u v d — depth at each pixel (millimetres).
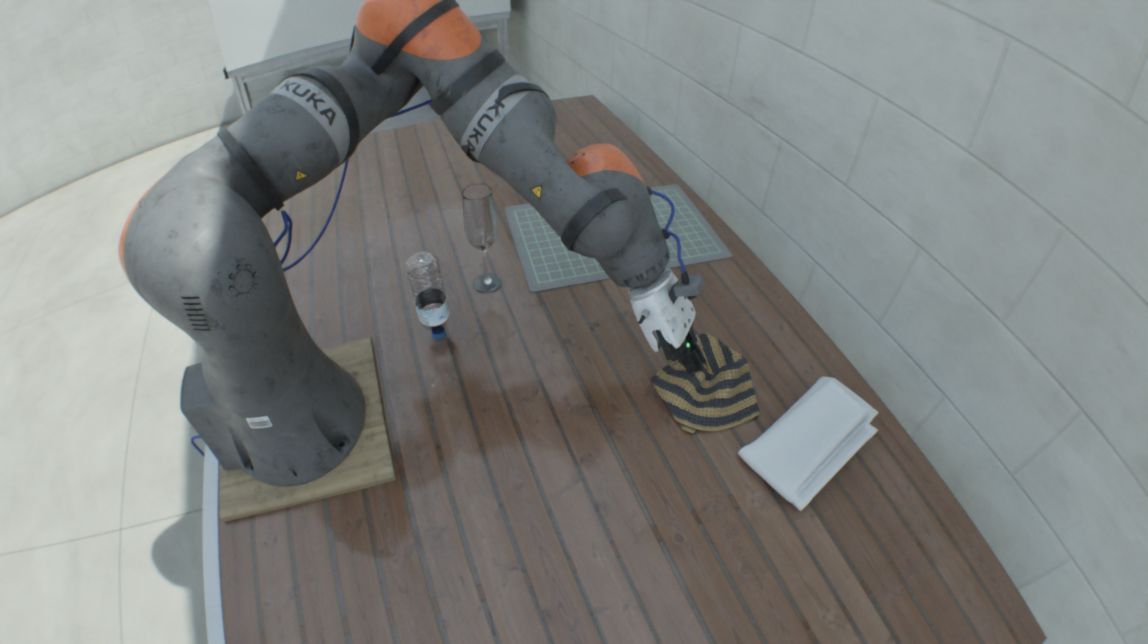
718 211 1379
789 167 1073
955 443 811
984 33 555
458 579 627
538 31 2183
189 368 656
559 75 2117
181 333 1959
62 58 2451
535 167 656
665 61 1381
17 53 2175
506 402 833
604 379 869
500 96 650
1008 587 562
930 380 849
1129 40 344
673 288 753
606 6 1573
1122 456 474
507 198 1244
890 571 614
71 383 1711
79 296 2115
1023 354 644
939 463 856
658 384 848
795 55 941
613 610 602
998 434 712
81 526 1271
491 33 2862
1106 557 490
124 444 1540
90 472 1430
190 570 1255
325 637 552
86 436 1537
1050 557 605
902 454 752
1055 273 563
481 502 709
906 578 603
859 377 870
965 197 690
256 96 3524
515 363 890
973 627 530
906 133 763
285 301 563
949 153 694
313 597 589
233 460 689
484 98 648
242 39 1731
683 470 749
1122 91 382
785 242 1161
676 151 1482
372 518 681
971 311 732
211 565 601
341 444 743
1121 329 467
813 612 585
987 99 594
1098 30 382
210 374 559
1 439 1437
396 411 813
